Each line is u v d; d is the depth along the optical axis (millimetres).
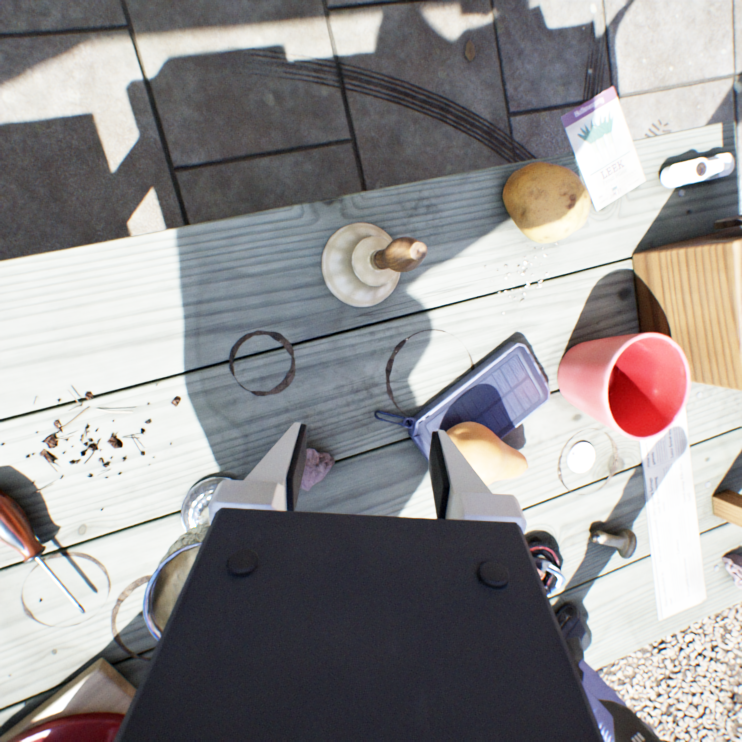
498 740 68
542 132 1336
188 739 66
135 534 456
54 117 1032
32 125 1023
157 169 1095
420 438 502
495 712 71
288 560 95
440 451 153
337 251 455
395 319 499
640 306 568
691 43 1423
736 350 469
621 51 1368
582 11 1321
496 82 1281
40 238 1053
